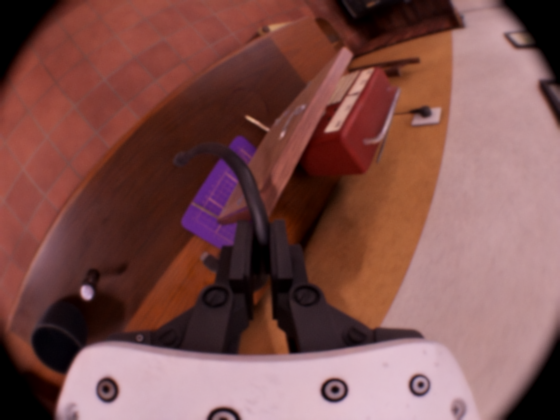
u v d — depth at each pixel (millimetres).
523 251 184
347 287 361
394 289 304
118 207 273
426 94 605
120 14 702
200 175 345
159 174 307
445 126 453
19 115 497
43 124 605
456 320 209
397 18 1768
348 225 460
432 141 454
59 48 548
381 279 330
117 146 263
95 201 251
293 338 79
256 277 117
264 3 1214
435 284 264
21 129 523
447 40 847
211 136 349
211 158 353
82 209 240
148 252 305
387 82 391
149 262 306
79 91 695
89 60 683
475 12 1003
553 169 183
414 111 532
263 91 395
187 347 53
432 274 277
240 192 248
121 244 279
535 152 227
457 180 343
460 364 166
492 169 295
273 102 411
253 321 430
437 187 368
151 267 308
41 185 643
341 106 365
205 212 353
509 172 262
